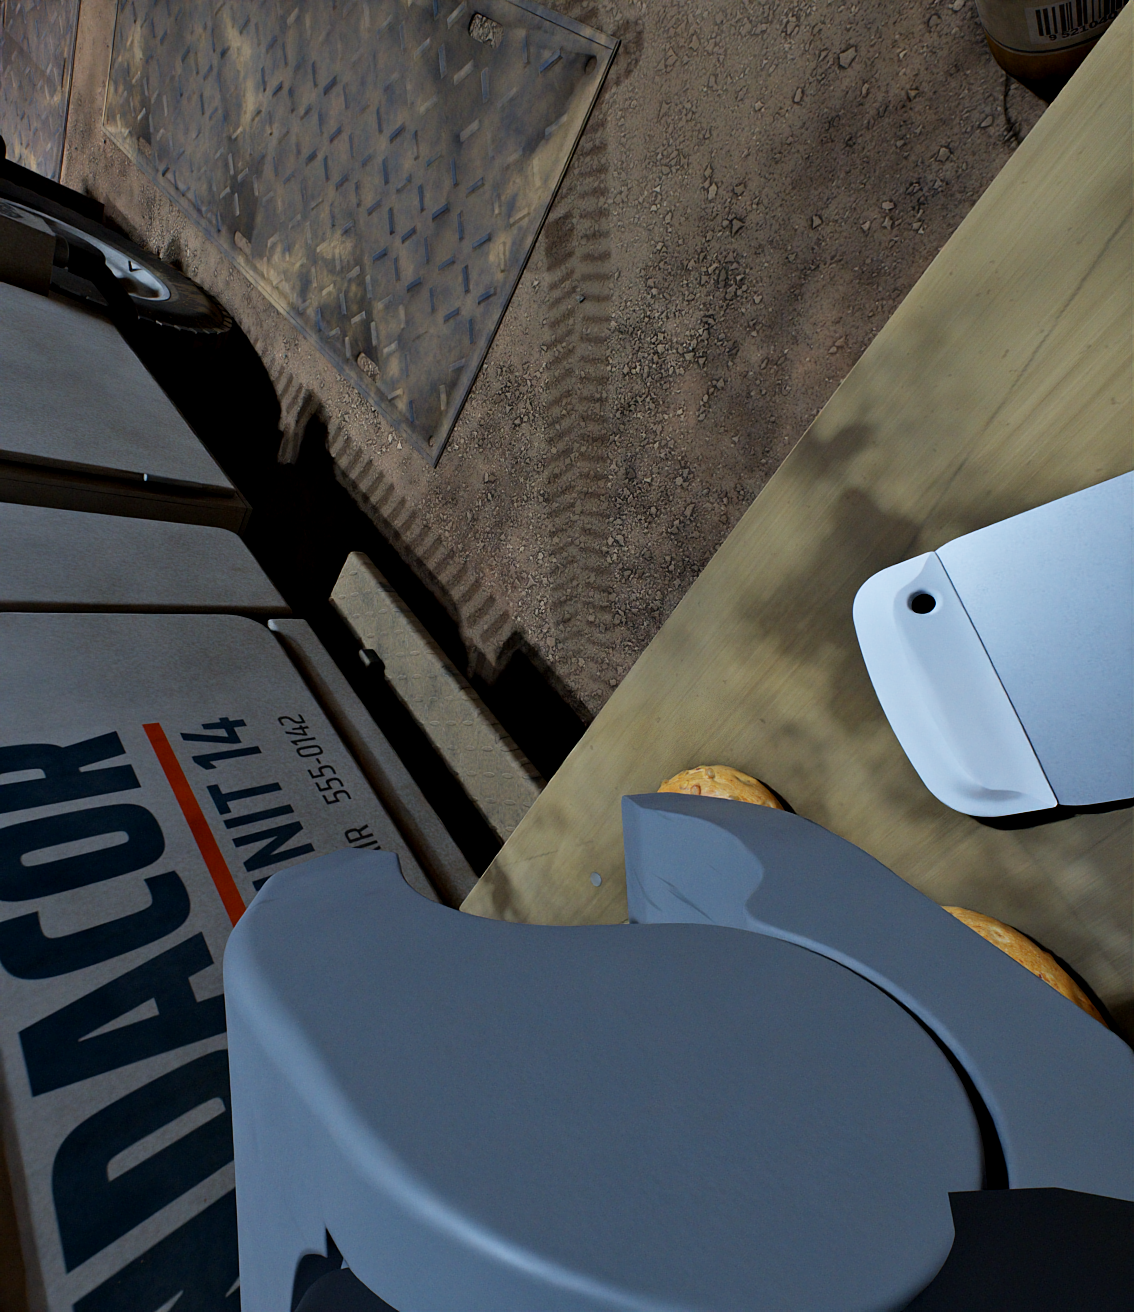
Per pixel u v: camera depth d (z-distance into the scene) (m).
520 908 0.498
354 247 1.915
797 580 0.364
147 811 0.775
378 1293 0.054
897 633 0.308
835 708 0.354
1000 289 0.310
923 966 0.073
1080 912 0.298
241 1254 0.088
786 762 0.370
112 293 1.723
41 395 1.278
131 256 2.285
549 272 1.493
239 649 1.051
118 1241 0.526
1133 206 0.285
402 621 1.213
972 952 0.075
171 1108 0.591
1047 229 0.301
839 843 0.103
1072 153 0.296
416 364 1.771
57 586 0.974
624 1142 0.053
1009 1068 0.059
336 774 0.950
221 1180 0.574
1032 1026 0.064
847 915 0.083
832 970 0.072
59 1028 0.597
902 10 1.071
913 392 0.330
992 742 0.296
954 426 0.320
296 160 2.067
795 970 0.073
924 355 0.327
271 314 2.203
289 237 2.110
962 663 0.303
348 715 1.071
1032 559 0.297
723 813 0.123
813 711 0.361
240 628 1.091
